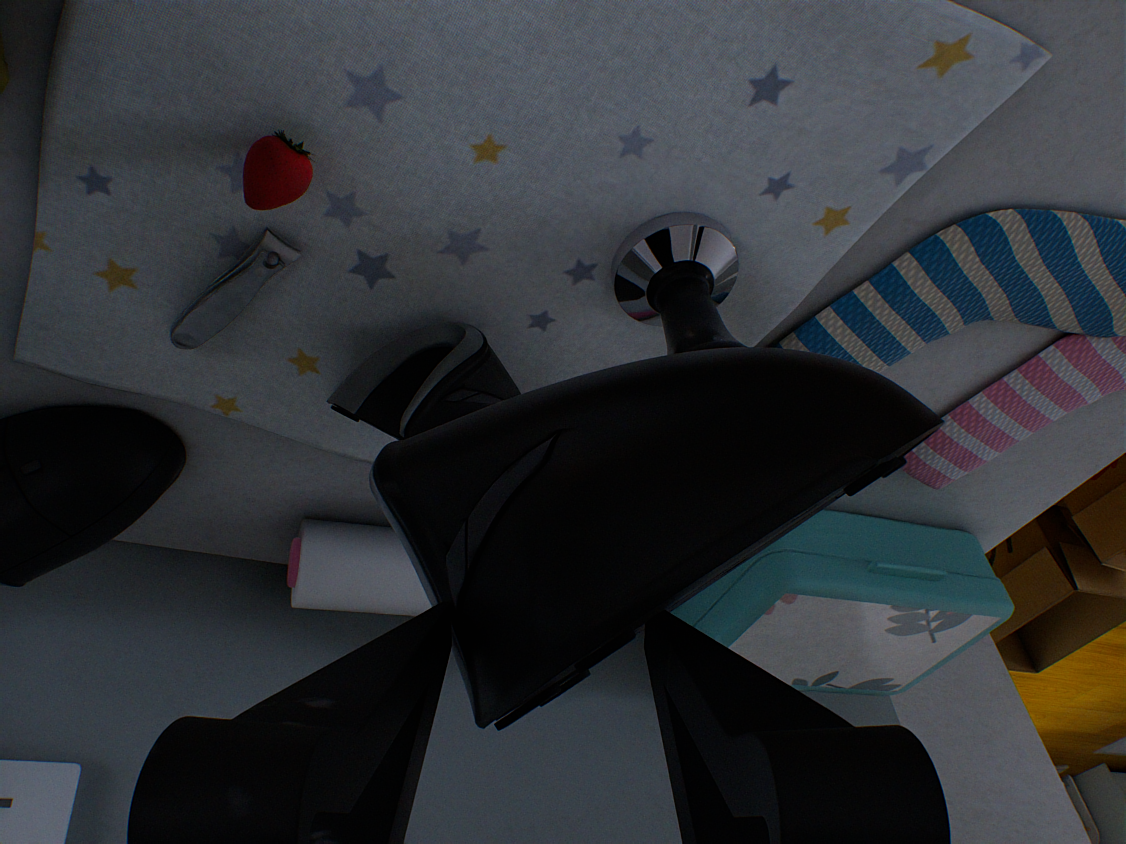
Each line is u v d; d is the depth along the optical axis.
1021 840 0.855
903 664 0.634
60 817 0.429
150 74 0.311
